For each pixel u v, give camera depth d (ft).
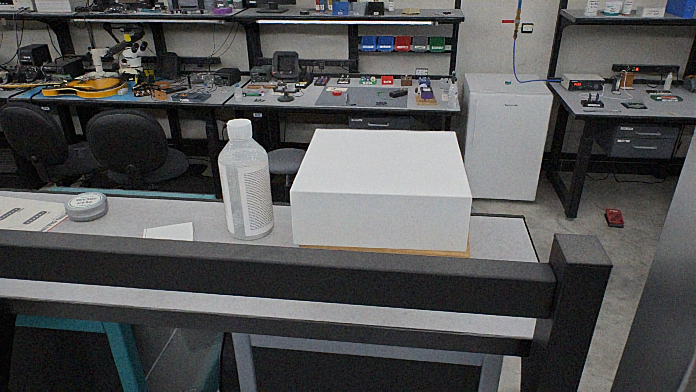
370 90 11.611
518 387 7.218
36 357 2.771
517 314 1.679
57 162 10.082
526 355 1.932
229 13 11.399
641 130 10.086
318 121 13.847
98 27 13.415
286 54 12.198
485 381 2.411
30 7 11.958
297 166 10.283
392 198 1.899
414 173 2.050
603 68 12.268
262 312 2.046
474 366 2.393
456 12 11.120
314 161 2.169
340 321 1.994
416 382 2.490
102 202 2.741
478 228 2.601
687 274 1.208
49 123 9.527
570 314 1.613
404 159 2.176
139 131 9.202
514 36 10.804
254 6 12.206
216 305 2.088
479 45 12.389
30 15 11.676
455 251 1.984
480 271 1.648
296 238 2.023
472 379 2.433
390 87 11.837
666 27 11.678
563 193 11.694
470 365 2.394
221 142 14.048
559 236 1.648
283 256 1.738
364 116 11.216
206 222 2.688
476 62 12.585
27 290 2.191
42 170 10.171
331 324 1.987
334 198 1.922
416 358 2.399
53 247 1.809
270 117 13.119
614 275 9.515
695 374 1.187
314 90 11.689
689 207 1.214
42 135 9.628
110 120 9.053
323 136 2.432
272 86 11.818
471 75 12.213
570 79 11.274
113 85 11.580
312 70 12.311
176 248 1.790
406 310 2.047
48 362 2.778
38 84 11.569
